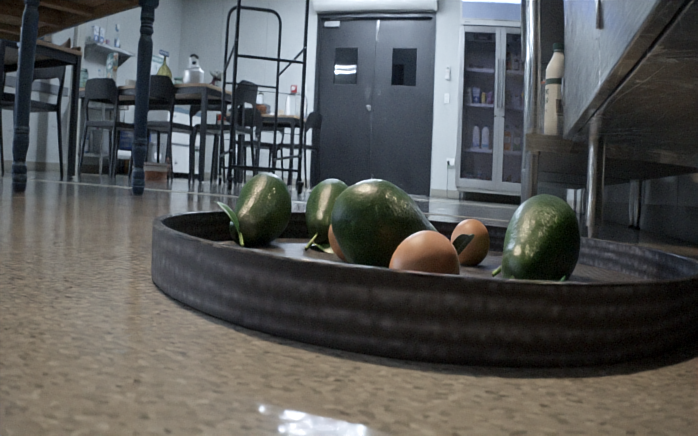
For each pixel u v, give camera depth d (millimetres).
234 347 315
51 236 704
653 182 2307
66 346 279
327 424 222
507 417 236
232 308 365
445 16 8039
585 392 266
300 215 838
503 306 306
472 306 307
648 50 419
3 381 218
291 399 246
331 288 327
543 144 1497
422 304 312
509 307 306
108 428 195
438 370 299
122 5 2141
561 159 1739
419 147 8289
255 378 268
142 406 220
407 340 314
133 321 346
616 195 3306
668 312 332
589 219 1071
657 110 649
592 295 309
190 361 283
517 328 306
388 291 316
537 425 226
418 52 8258
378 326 318
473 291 307
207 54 9387
